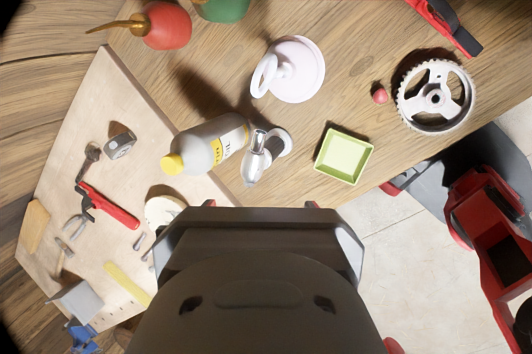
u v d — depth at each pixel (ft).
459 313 5.321
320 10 1.426
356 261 0.516
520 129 3.717
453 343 5.690
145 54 1.844
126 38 1.836
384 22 1.360
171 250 0.481
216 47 1.678
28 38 1.358
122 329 6.097
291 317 0.203
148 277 2.950
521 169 3.443
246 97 1.755
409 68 1.414
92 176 2.553
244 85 1.727
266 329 0.188
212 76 1.766
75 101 2.231
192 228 0.467
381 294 5.703
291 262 0.278
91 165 2.493
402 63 1.414
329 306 0.245
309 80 1.519
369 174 1.719
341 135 1.626
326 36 1.472
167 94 1.922
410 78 1.388
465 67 1.327
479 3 1.189
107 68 1.988
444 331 5.623
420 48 1.359
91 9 1.578
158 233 0.528
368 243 5.289
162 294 0.269
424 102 1.413
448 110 1.392
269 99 1.715
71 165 2.597
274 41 1.564
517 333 1.585
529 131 3.683
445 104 1.385
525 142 3.760
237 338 0.179
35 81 1.702
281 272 0.257
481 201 2.311
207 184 2.145
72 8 1.451
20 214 3.259
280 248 0.417
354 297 0.283
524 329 1.498
